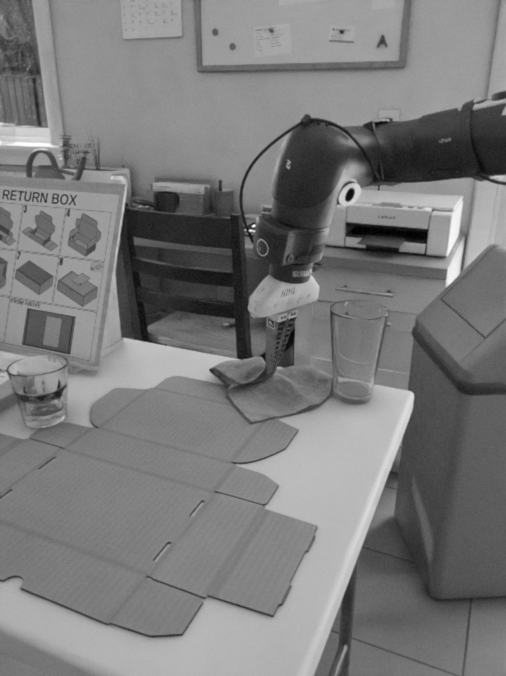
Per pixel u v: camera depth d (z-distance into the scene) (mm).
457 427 1272
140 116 2359
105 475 725
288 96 2090
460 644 1347
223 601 546
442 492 1358
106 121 2431
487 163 691
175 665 484
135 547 608
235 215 1542
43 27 2381
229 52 2115
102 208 1004
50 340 1037
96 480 716
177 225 1627
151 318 2540
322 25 1956
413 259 1659
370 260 1647
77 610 533
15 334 1067
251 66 2092
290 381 916
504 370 1214
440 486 1369
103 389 949
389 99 1957
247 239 1896
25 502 676
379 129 792
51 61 2421
